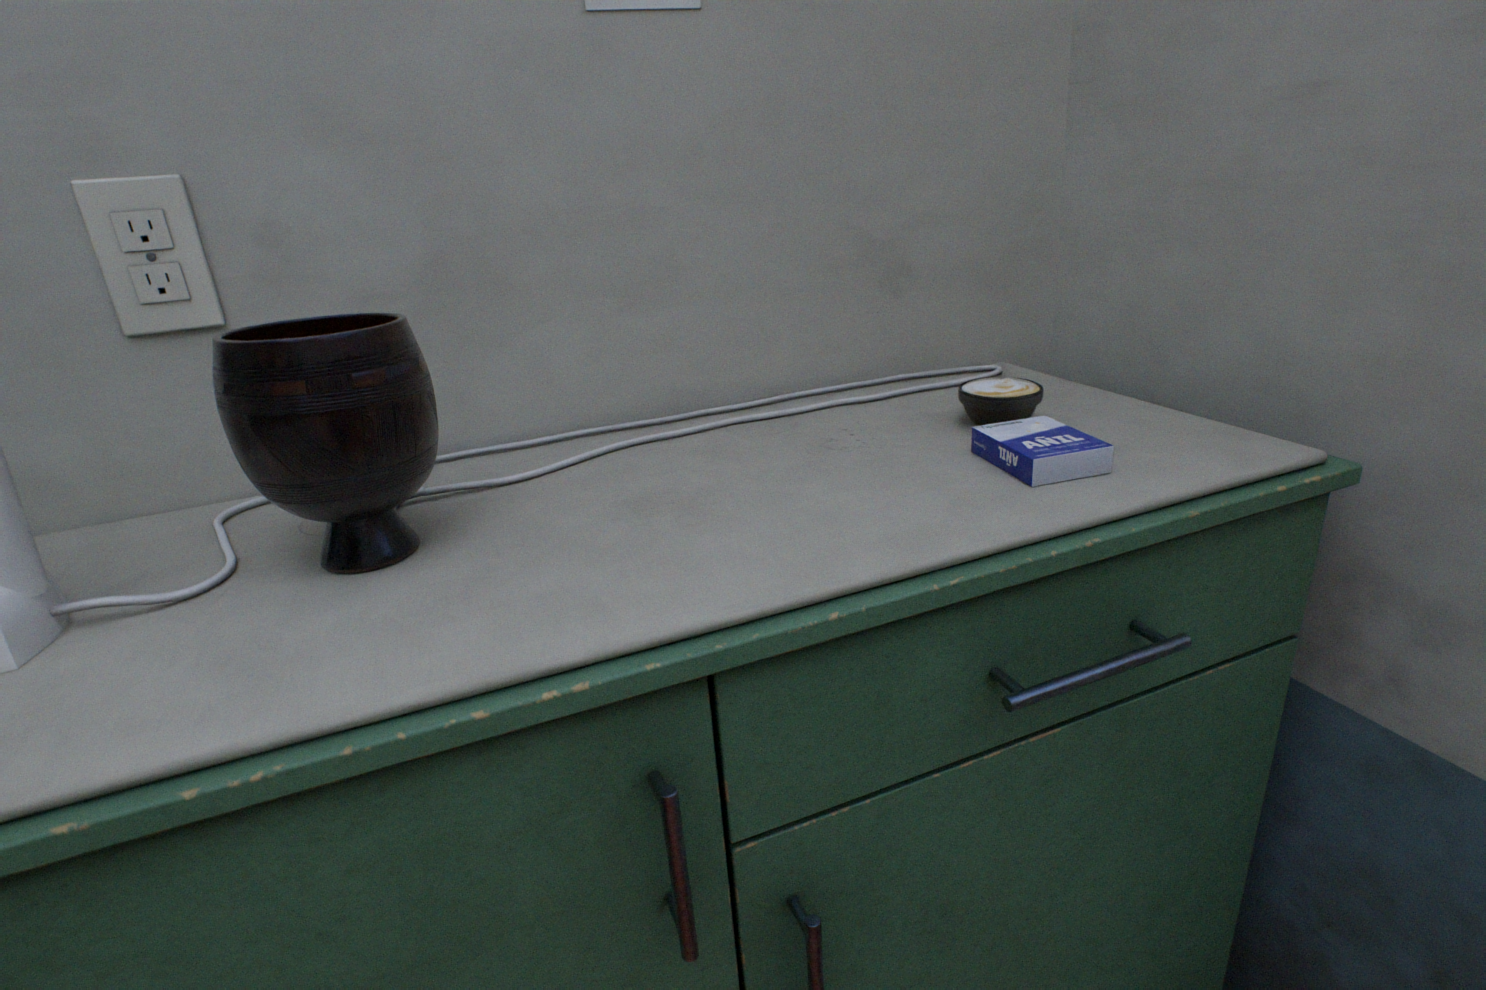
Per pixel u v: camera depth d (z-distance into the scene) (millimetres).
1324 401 707
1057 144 917
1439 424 629
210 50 610
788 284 848
